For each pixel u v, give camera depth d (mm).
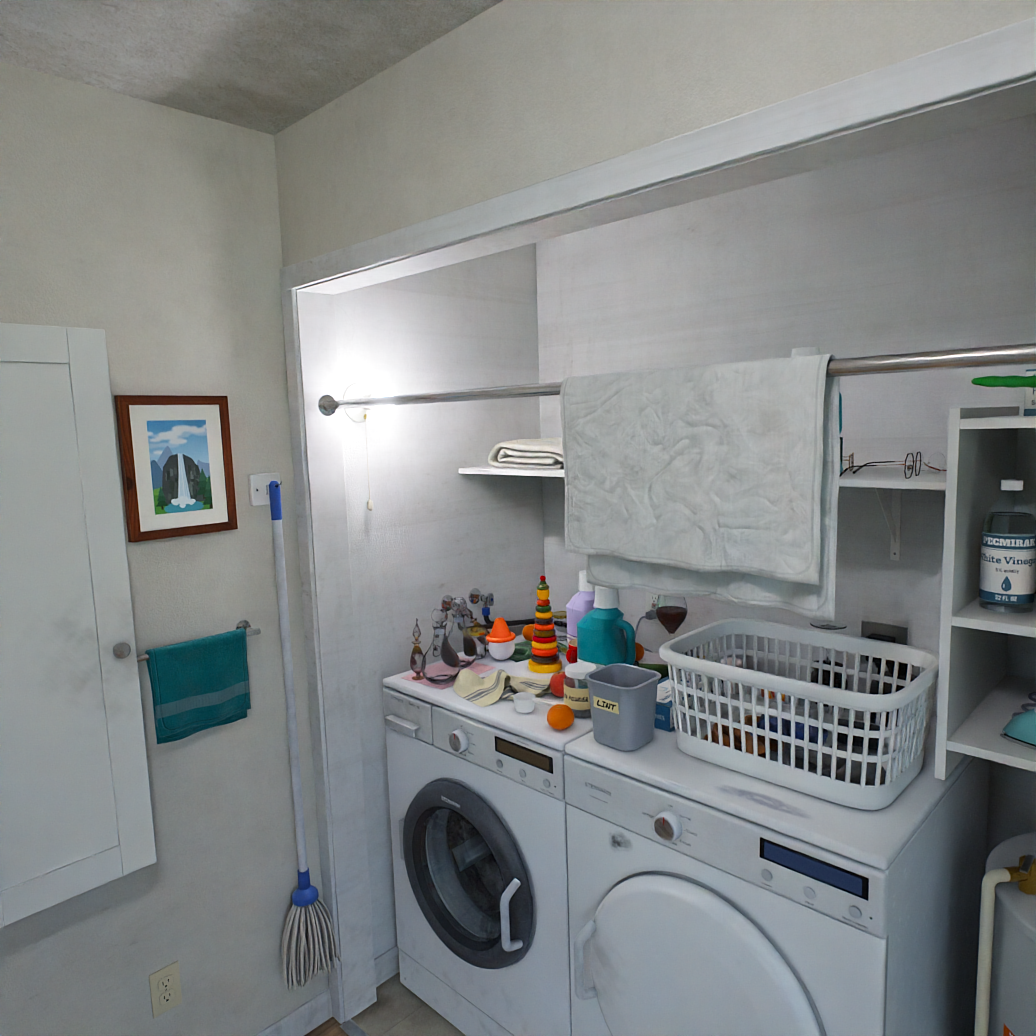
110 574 1553
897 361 983
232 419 1866
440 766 2012
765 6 1008
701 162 1084
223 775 1909
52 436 1469
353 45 1464
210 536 1845
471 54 1392
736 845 1392
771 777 1465
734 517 1162
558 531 2676
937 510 1813
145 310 1704
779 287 2021
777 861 1335
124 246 1664
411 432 2268
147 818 1639
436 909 2047
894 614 1909
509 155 1355
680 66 1104
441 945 2102
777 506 1114
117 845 1603
